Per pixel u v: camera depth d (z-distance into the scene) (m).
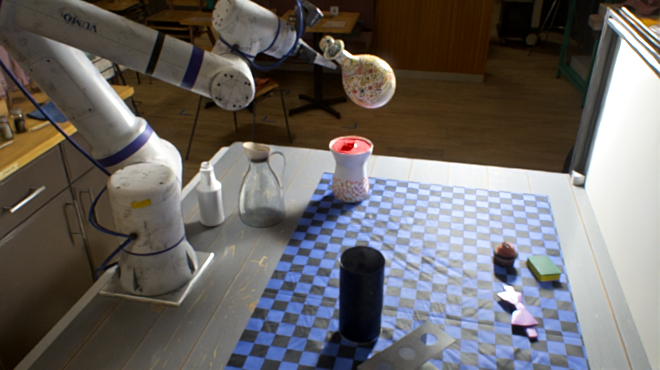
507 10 6.302
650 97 1.379
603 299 1.398
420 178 1.954
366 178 1.788
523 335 1.283
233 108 1.272
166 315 1.335
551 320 1.328
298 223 1.691
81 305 1.369
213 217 1.652
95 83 1.336
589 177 1.855
